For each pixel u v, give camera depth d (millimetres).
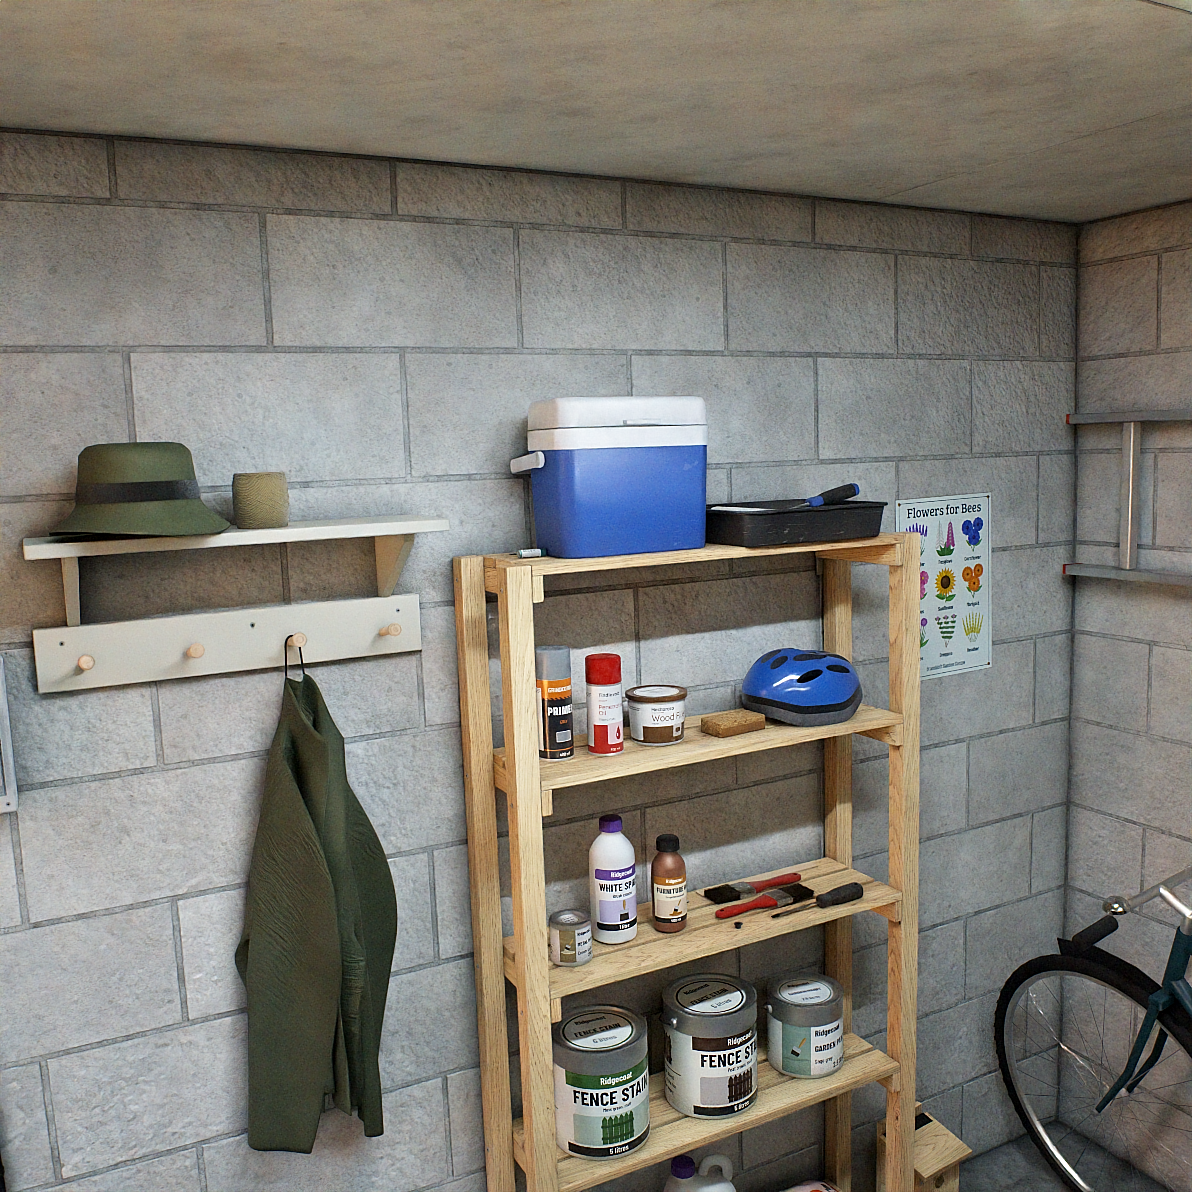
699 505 1974
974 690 2653
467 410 1995
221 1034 1898
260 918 1849
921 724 2584
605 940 2060
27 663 1702
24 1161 1766
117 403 1726
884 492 2463
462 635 1990
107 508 1536
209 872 1863
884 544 2143
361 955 1842
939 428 2520
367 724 1966
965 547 2591
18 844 1723
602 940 2063
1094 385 2671
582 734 2143
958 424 2546
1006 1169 2776
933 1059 2718
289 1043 1881
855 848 2527
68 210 1666
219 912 1877
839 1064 2290
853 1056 2353
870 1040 2611
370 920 1997
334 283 1864
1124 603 2652
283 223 1815
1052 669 2774
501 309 2006
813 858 2472
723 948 2057
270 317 1824
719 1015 2112
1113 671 2697
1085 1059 2869
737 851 2372
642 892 2271
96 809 1770
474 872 2049
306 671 1907
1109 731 2722
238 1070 1917
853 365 2389
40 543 1544
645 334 2147
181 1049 1868
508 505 2050
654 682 2234
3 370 1648
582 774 1882
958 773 2656
